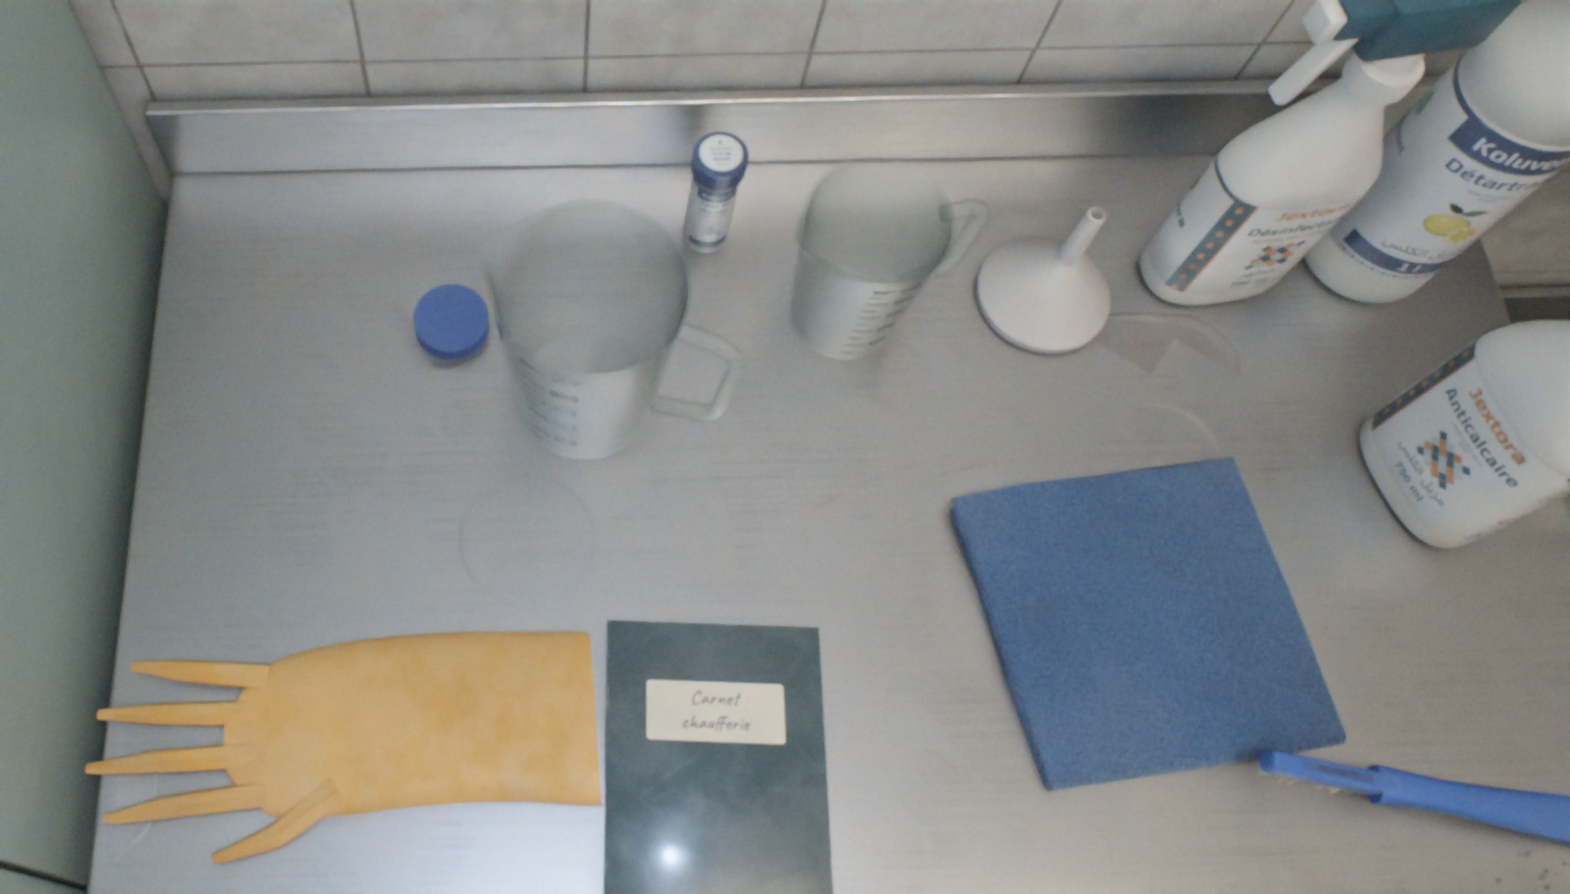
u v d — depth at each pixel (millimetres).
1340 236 859
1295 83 701
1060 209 921
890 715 777
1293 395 859
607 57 858
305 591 814
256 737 764
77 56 812
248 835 754
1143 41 848
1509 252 1093
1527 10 718
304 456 852
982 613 802
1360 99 716
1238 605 787
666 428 856
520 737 762
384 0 806
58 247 774
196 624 807
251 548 826
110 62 855
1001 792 758
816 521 828
